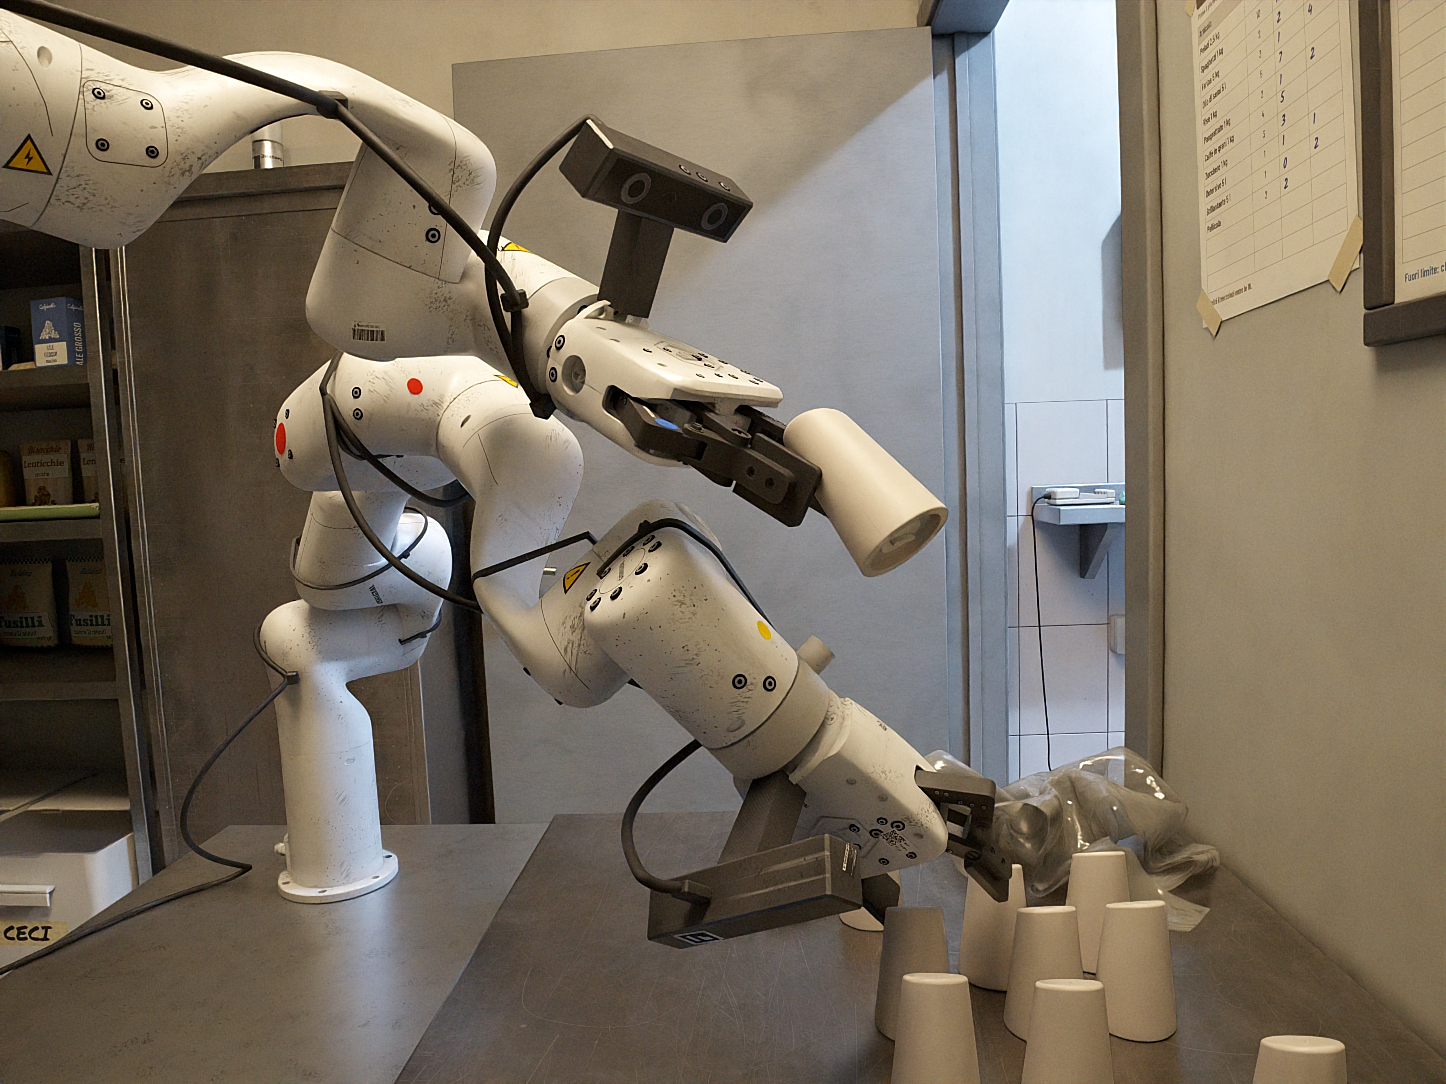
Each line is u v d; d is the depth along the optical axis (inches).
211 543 66.57
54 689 67.32
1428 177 18.96
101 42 80.50
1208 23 28.33
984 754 77.25
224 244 64.62
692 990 23.63
